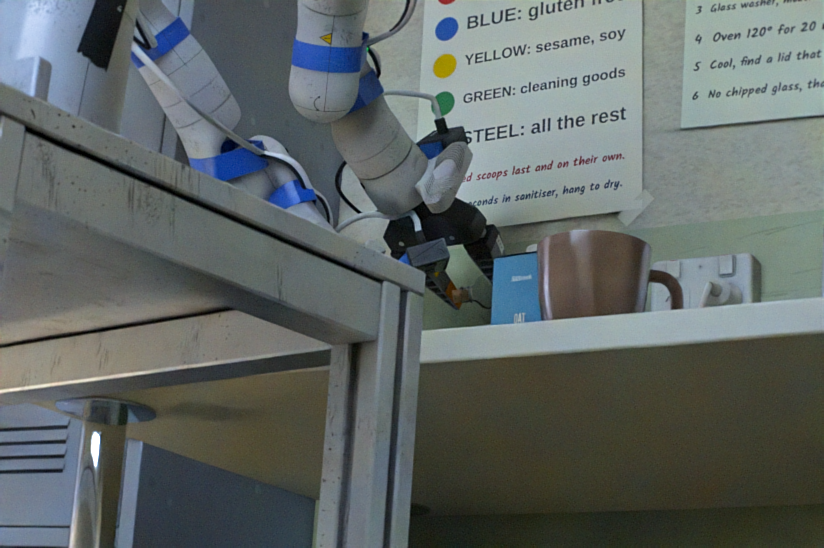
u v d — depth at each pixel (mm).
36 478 1705
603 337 1088
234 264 874
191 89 1633
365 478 941
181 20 1646
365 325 957
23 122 767
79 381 1135
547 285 1189
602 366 1128
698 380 1150
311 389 1257
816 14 1784
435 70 2024
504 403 1259
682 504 1665
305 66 1573
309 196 1683
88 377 1128
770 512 1651
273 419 1378
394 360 971
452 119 1988
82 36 973
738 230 1762
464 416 1315
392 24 2085
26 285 1041
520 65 1963
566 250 1181
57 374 1151
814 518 1625
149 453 1656
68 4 975
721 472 1483
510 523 1795
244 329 1042
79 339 1146
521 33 1976
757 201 1761
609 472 1514
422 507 1766
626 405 1240
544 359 1120
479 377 1183
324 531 950
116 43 993
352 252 953
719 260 1719
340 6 1535
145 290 1033
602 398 1222
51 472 1697
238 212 879
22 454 1721
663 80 1864
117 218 810
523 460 1481
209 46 1815
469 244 1739
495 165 1937
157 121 1768
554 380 1177
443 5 2049
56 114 783
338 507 950
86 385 1143
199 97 1638
